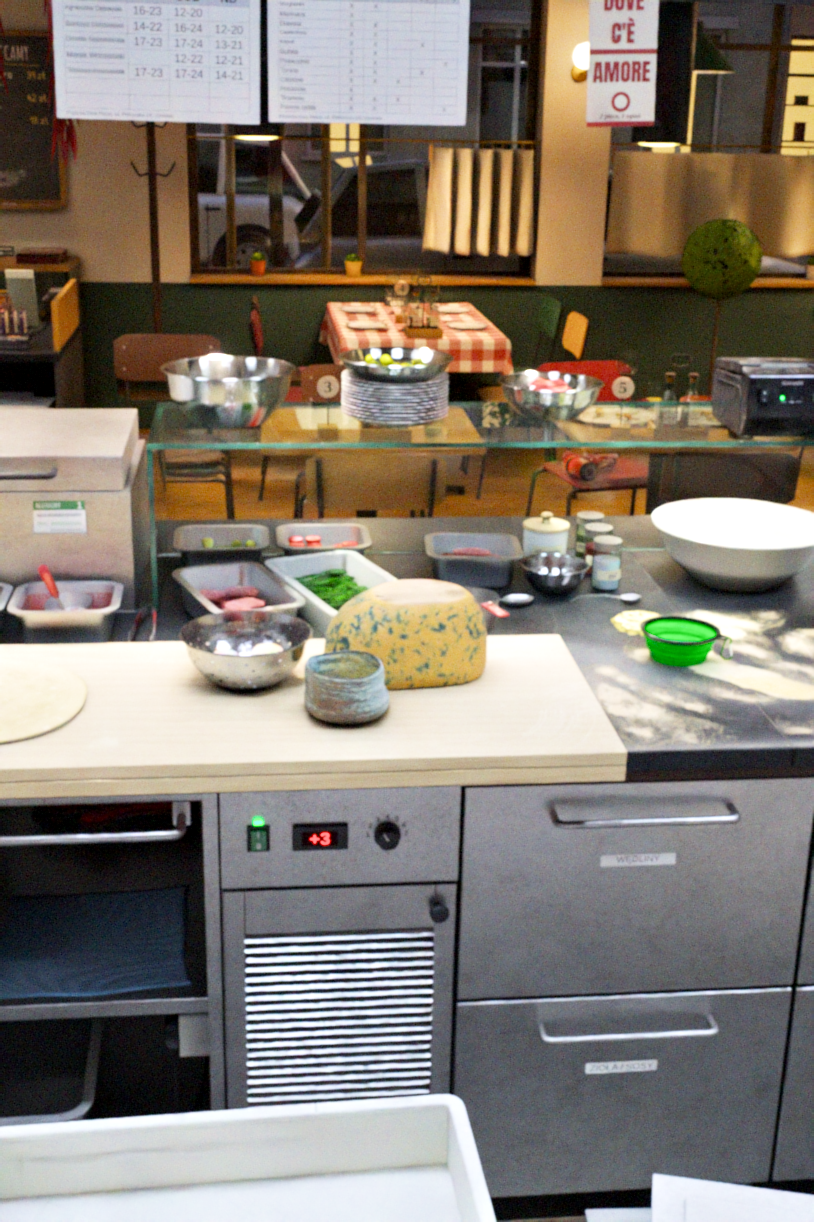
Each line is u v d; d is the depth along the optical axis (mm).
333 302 7607
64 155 2397
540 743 1996
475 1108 2229
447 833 2068
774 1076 2267
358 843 2059
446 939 2125
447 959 2137
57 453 2438
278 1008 2135
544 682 2205
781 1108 2293
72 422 2668
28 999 2127
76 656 2270
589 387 2726
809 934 2187
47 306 5310
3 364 5660
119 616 2505
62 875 2465
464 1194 1178
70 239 7369
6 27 7018
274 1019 2151
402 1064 2193
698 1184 1230
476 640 2180
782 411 2496
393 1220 1196
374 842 2061
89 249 7394
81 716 2052
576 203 7568
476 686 2185
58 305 5017
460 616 2156
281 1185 1232
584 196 7561
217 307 7554
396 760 1945
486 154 7419
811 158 7708
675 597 2658
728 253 7270
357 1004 2148
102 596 2472
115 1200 1211
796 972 2218
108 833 1957
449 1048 2188
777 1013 2229
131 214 7359
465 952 2136
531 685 2193
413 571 2774
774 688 2243
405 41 2176
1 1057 2569
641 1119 2268
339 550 2700
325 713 2015
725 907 2156
